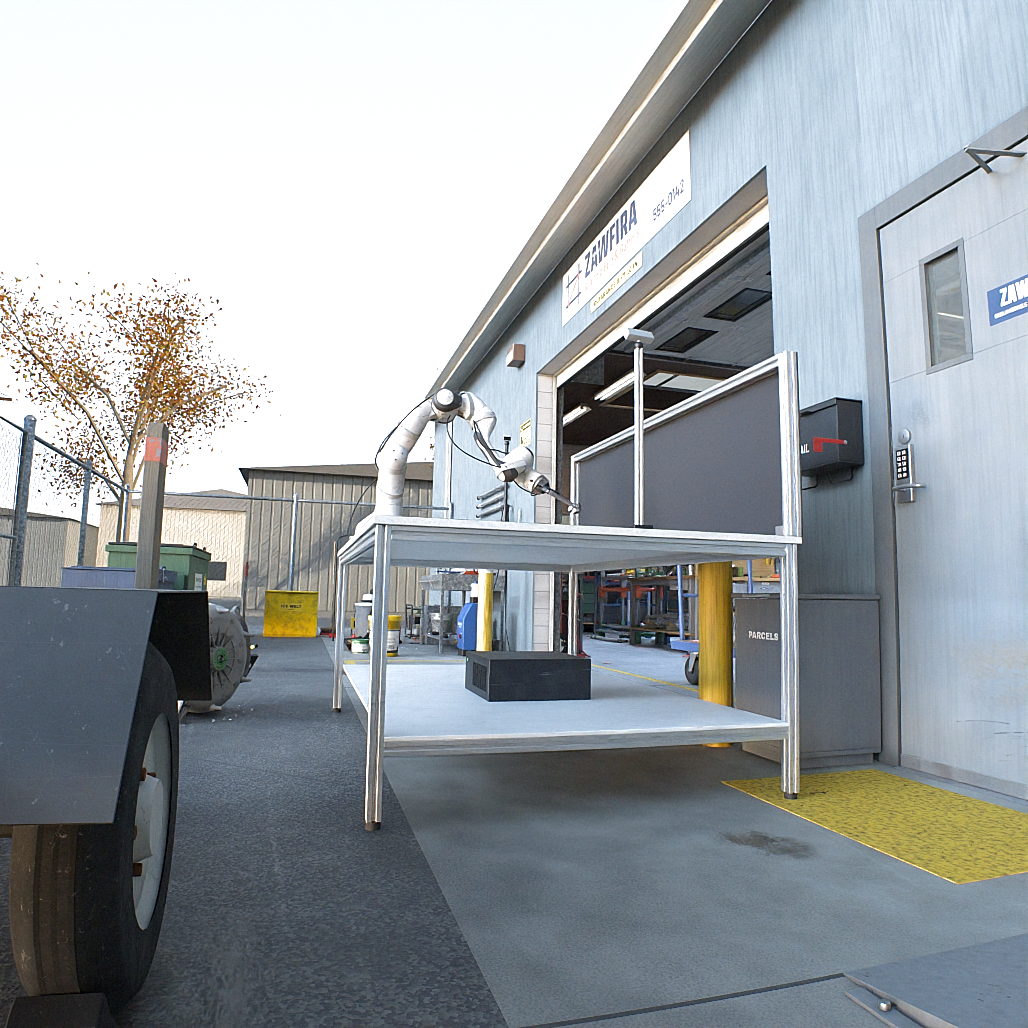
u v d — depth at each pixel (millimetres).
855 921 1286
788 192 3327
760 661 2730
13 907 760
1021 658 2109
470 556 3317
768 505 2370
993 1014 912
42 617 770
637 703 2489
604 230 5500
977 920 1273
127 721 717
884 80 2742
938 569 2430
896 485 2634
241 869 1489
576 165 4879
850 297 2907
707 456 2753
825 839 1752
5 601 772
